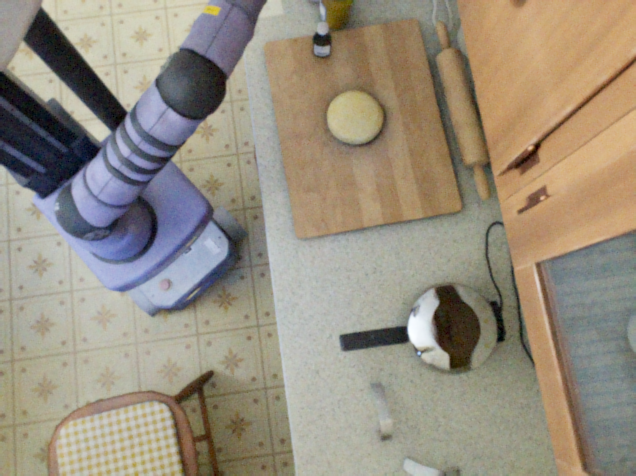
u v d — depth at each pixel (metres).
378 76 1.188
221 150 2.135
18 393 1.955
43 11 0.725
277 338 1.992
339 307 1.107
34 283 2.033
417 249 1.131
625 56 0.384
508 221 0.634
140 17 2.249
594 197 0.446
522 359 1.087
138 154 0.822
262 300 2.019
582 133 0.470
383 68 1.192
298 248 1.131
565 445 0.565
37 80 2.194
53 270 2.042
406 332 1.018
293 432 1.060
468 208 1.148
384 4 1.243
